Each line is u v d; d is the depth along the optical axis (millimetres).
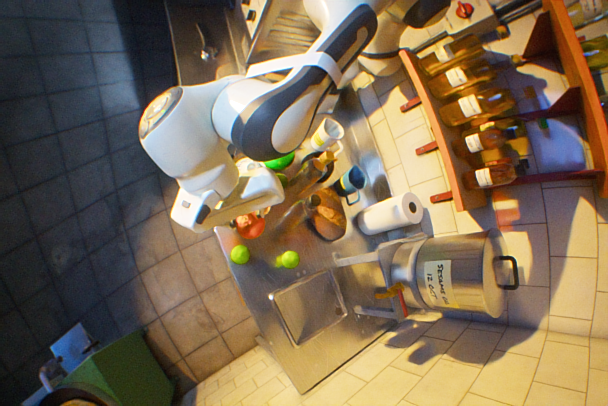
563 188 383
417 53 342
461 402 513
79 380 253
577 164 317
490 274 423
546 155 363
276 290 621
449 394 551
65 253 357
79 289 469
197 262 1027
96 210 453
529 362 541
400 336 907
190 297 1030
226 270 1165
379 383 682
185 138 120
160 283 882
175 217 218
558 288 536
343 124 648
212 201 234
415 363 717
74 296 447
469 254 429
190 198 213
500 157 452
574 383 414
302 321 691
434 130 373
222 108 128
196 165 163
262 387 861
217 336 1180
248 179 281
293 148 201
